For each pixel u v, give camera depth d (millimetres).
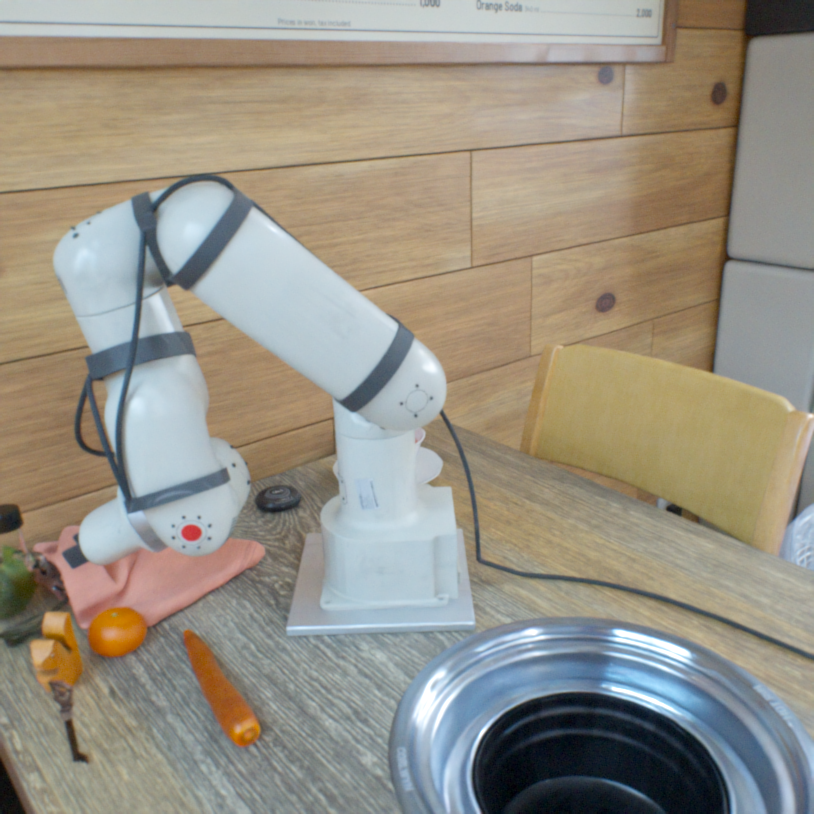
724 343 1789
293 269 608
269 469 1153
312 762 645
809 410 1682
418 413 683
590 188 1433
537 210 1363
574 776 775
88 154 895
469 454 1185
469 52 1157
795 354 1670
